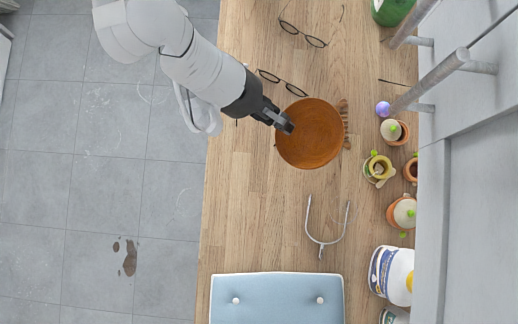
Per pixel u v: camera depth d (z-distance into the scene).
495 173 0.331
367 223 1.017
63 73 1.995
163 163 1.948
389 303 0.996
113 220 1.918
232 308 0.960
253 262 1.006
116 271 1.893
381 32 1.072
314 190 1.026
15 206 1.922
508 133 0.314
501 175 0.321
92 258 1.898
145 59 2.003
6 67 1.946
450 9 0.410
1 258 1.894
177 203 1.928
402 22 1.075
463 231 0.379
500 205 0.319
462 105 0.381
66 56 2.005
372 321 0.991
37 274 1.888
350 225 1.017
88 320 1.866
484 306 0.327
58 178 1.938
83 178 1.939
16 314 1.865
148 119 1.971
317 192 1.025
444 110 0.421
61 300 1.875
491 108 0.328
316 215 1.019
